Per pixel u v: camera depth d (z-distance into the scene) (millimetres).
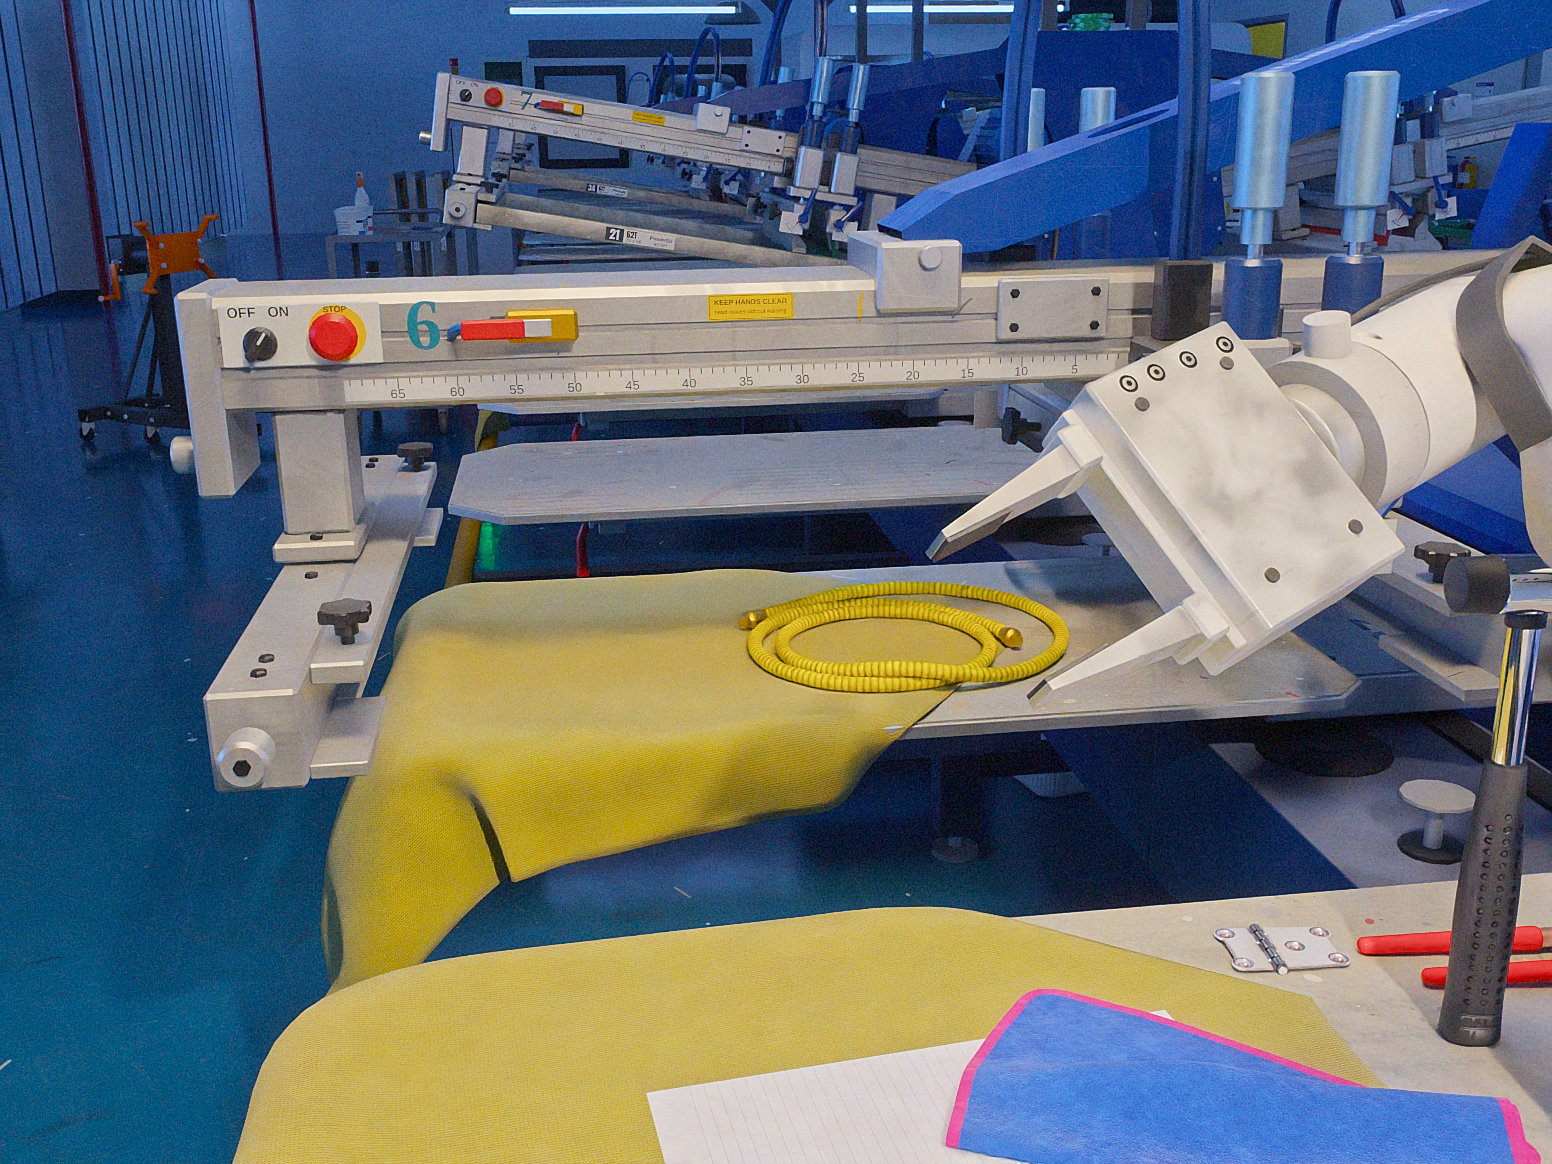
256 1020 2388
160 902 2755
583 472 2197
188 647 4096
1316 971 900
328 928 1332
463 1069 817
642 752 1232
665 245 3306
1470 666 1223
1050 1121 758
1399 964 906
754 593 1625
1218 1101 757
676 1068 815
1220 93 1364
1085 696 1329
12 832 3036
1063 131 3569
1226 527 585
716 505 2006
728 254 3330
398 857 1230
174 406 6772
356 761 1070
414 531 1452
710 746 1241
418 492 1577
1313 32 12784
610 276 1365
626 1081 805
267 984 2488
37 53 11403
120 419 6747
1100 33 3560
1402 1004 866
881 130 5795
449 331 1276
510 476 2179
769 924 956
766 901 2729
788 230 3369
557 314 1268
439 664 1408
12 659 4022
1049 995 874
